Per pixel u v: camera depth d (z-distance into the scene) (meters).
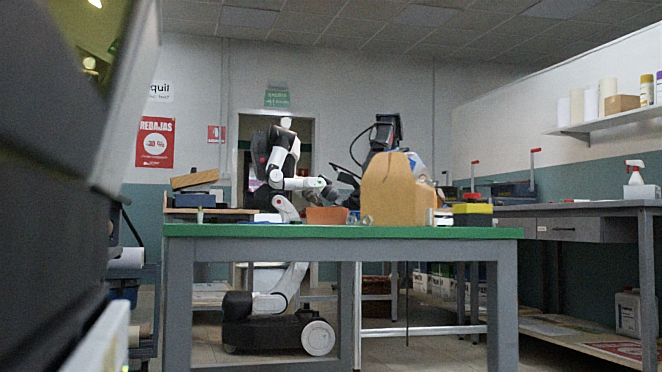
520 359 3.512
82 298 0.616
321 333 3.523
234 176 7.083
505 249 1.314
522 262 4.653
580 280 4.001
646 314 2.529
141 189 6.807
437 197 4.725
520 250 4.684
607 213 2.770
